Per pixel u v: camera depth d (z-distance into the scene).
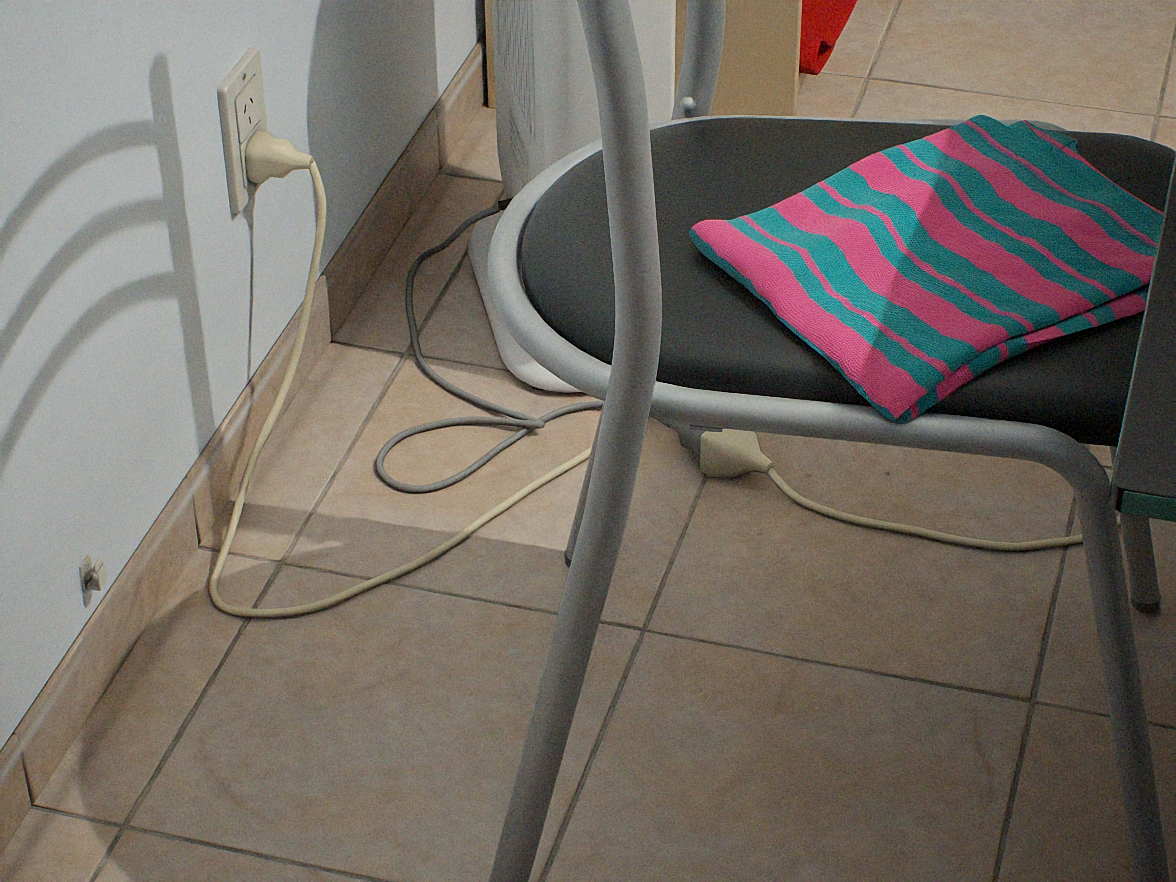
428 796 1.846
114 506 1.908
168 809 1.838
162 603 2.022
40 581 1.802
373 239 2.380
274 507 2.119
